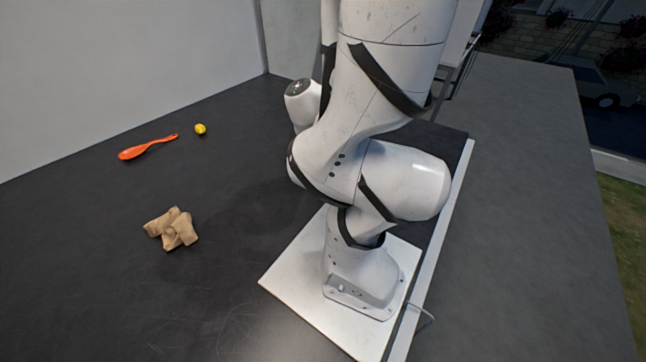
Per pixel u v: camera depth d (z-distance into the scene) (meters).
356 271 0.484
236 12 1.239
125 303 0.534
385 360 0.471
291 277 0.576
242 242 0.654
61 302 0.532
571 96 3.110
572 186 1.861
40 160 0.847
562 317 1.173
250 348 0.480
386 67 0.211
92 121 0.925
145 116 1.075
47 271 0.582
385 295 0.492
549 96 3.093
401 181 0.304
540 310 1.194
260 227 0.691
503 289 1.265
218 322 0.512
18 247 0.626
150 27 0.960
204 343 0.484
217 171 0.861
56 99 0.820
